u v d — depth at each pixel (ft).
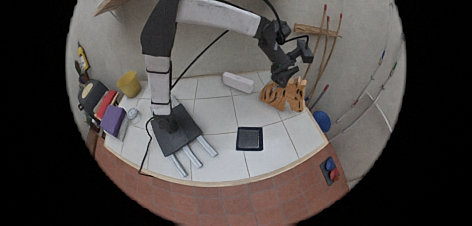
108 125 0.489
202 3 0.526
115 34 1.161
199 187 1.336
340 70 2.308
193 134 1.020
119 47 1.349
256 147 0.961
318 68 2.907
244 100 1.633
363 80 1.335
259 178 0.616
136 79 1.490
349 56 1.900
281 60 1.019
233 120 1.319
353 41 1.669
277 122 1.260
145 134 0.882
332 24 2.018
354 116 1.432
